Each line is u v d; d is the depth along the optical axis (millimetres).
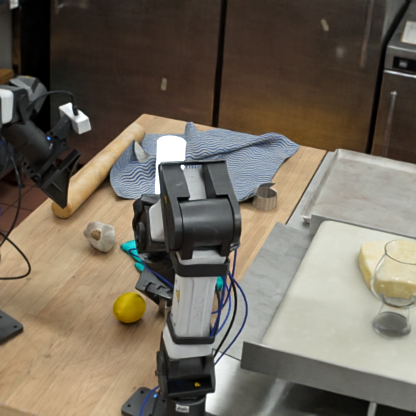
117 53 3567
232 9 3327
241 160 2215
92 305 1654
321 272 1557
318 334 1396
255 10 3299
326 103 3372
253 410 1429
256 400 1451
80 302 1659
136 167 2101
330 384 1345
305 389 1484
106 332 1584
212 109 3543
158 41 3485
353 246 1643
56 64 3682
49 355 1513
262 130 3510
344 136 3407
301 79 3362
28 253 1794
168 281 1477
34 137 1618
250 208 2027
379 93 3459
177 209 1157
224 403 1440
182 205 1165
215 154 2198
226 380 1492
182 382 1357
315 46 3285
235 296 1266
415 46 3212
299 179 2174
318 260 1591
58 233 1871
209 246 1210
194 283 1217
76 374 1475
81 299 1668
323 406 1447
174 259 1210
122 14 3483
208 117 3562
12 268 1741
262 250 1663
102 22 3527
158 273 1517
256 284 1569
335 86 3329
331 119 3394
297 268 1643
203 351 1306
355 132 3385
